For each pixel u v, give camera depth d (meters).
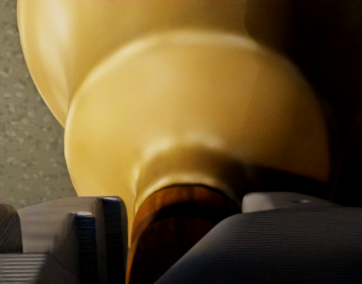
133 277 0.131
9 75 0.223
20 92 0.225
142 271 0.130
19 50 0.220
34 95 0.224
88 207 0.116
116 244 0.123
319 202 0.110
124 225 0.127
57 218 0.111
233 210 0.139
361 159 0.213
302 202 0.112
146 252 0.133
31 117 0.227
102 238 0.120
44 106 0.225
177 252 0.129
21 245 0.071
